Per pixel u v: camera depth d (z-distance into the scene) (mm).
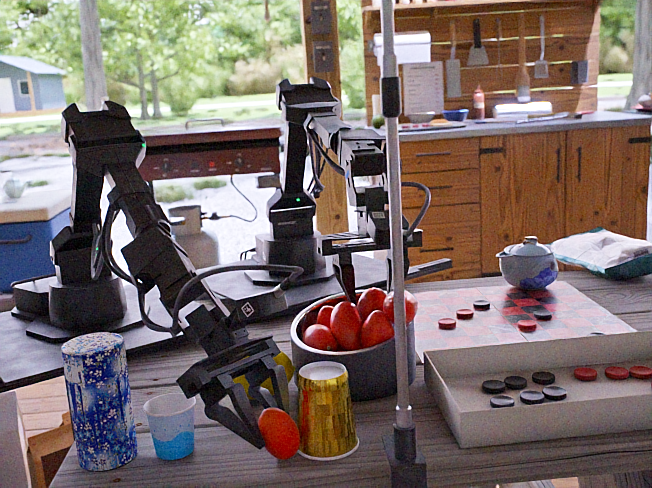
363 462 835
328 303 1131
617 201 3581
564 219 3583
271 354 916
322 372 867
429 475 829
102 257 1049
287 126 1388
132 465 861
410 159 3466
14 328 1313
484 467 832
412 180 3488
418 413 946
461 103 4023
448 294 1427
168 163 3401
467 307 1342
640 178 3563
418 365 1102
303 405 847
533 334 1187
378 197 1019
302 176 1470
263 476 820
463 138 3461
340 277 1042
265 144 3399
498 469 833
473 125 3647
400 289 776
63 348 838
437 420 924
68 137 1061
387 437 870
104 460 849
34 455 2111
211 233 3751
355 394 987
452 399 876
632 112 3894
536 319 1256
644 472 935
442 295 1423
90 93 17215
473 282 1507
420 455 824
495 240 3581
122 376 850
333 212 3077
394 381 1001
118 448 854
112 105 1095
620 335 1049
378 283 1462
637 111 3877
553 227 3587
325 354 985
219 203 7419
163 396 902
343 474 821
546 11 3947
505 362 1043
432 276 3599
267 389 911
